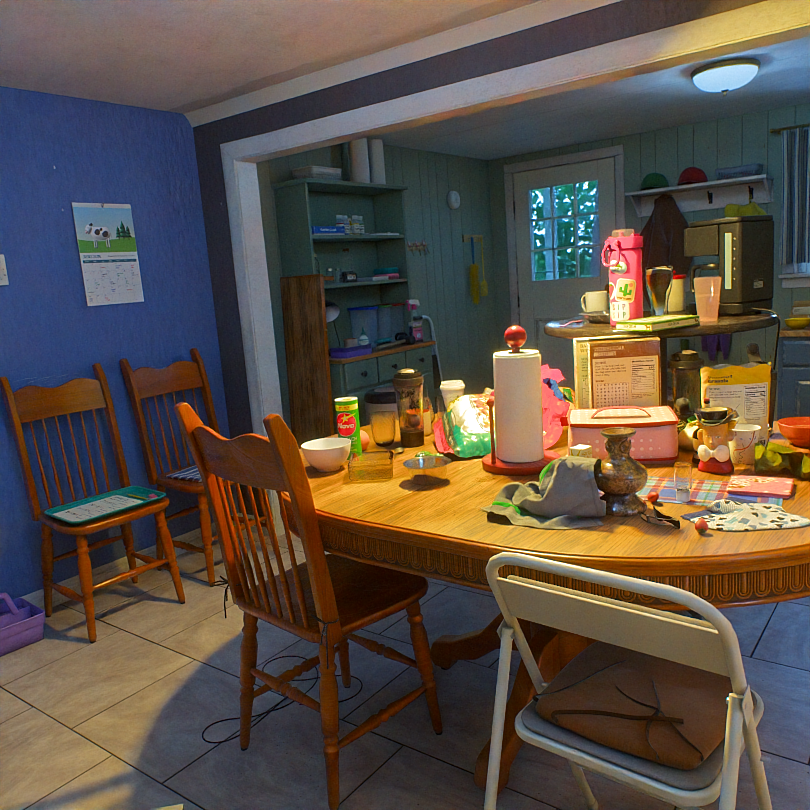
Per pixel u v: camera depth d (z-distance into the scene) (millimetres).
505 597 1339
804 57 3369
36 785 1968
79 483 3197
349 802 1813
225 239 3585
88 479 3229
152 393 3379
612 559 1292
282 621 1819
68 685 2467
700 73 3405
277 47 2654
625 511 1487
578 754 1252
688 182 4752
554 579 1352
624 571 1298
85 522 2720
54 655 2684
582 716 1299
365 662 2468
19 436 2863
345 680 2306
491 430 1872
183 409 1832
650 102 4096
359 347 4023
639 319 2237
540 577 1361
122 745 2114
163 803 1860
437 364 5244
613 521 1467
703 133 4829
